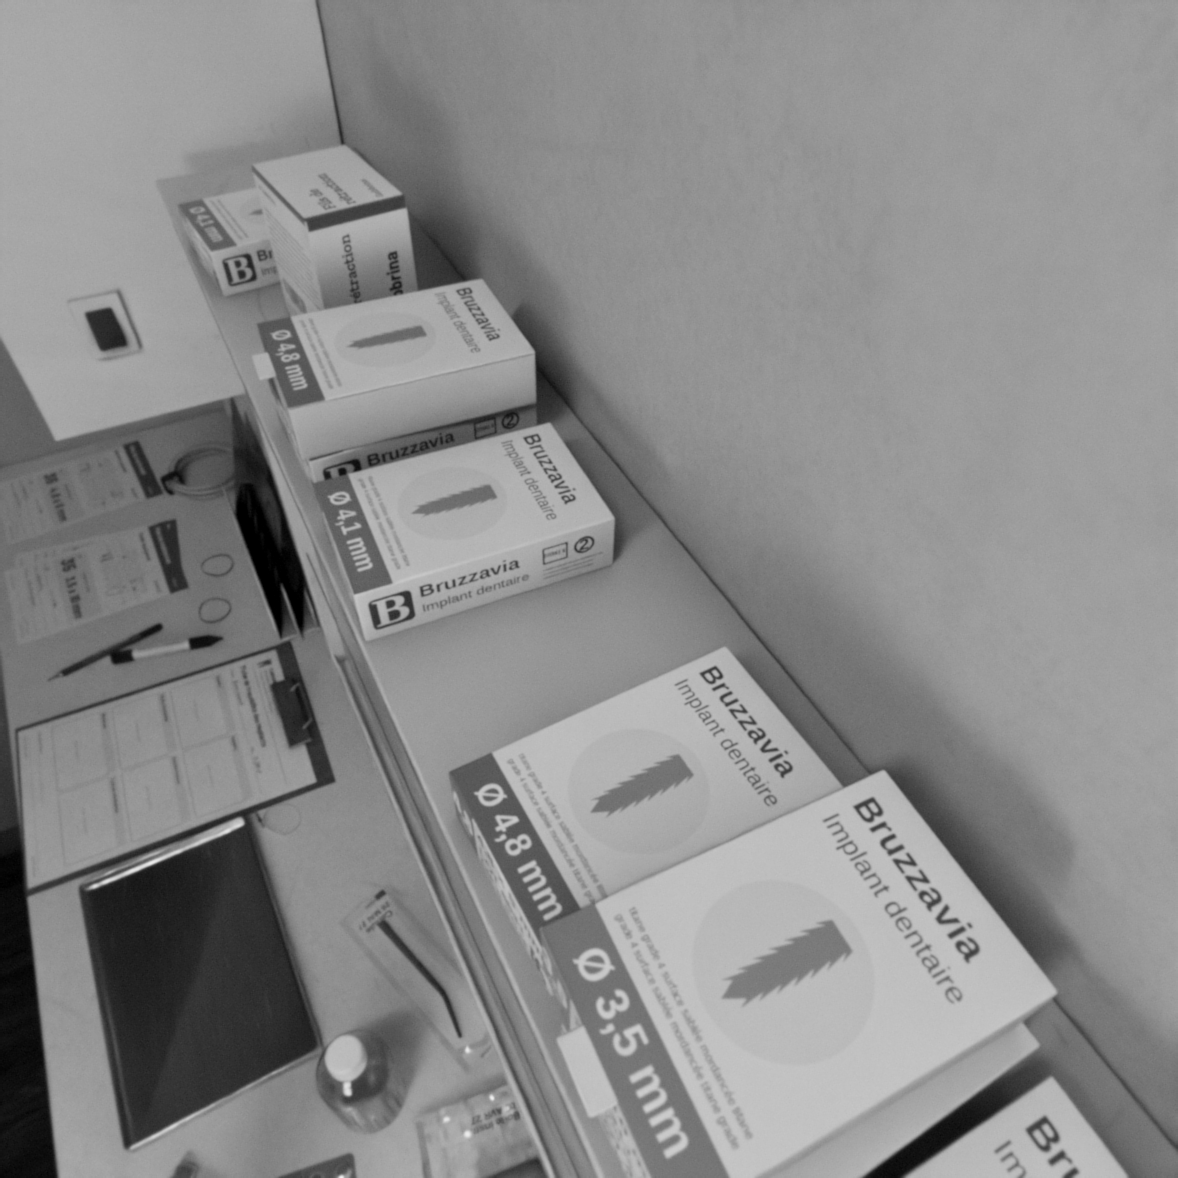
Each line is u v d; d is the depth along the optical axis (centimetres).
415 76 49.0
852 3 20.8
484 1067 81.2
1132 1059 24.3
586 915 21.8
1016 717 23.9
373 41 53.5
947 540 24.0
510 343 38.4
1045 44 17.0
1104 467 19.0
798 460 28.9
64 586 118.0
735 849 23.1
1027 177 18.3
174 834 94.9
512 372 38.3
